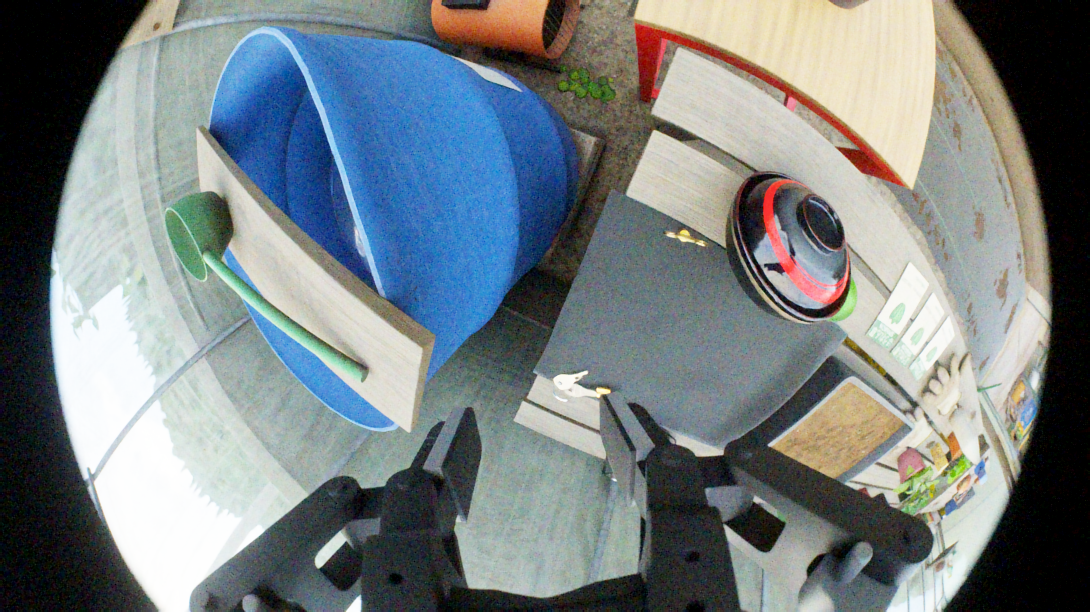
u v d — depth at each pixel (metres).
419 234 0.206
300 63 0.096
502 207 0.324
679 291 0.285
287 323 0.177
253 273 0.226
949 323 0.133
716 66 0.167
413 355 0.165
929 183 0.367
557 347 0.372
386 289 0.171
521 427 0.668
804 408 0.253
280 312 0.179
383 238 0.163
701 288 0.275
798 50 0.152
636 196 0.253
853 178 0.160
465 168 0.252
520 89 0.450
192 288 0.326
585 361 0.371
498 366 0.798
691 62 0.173
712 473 0.053
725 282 0.263
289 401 0.468
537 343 0.921
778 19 0.140
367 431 0.437
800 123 0.162
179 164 0.190
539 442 0.649
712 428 0.367
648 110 0.750
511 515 0.486
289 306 0.213
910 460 0.219
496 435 0.629
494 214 0.310
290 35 0.090
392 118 0.171
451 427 0.080
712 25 0.178
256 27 0.181
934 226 0.419
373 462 0.468
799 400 0.269
